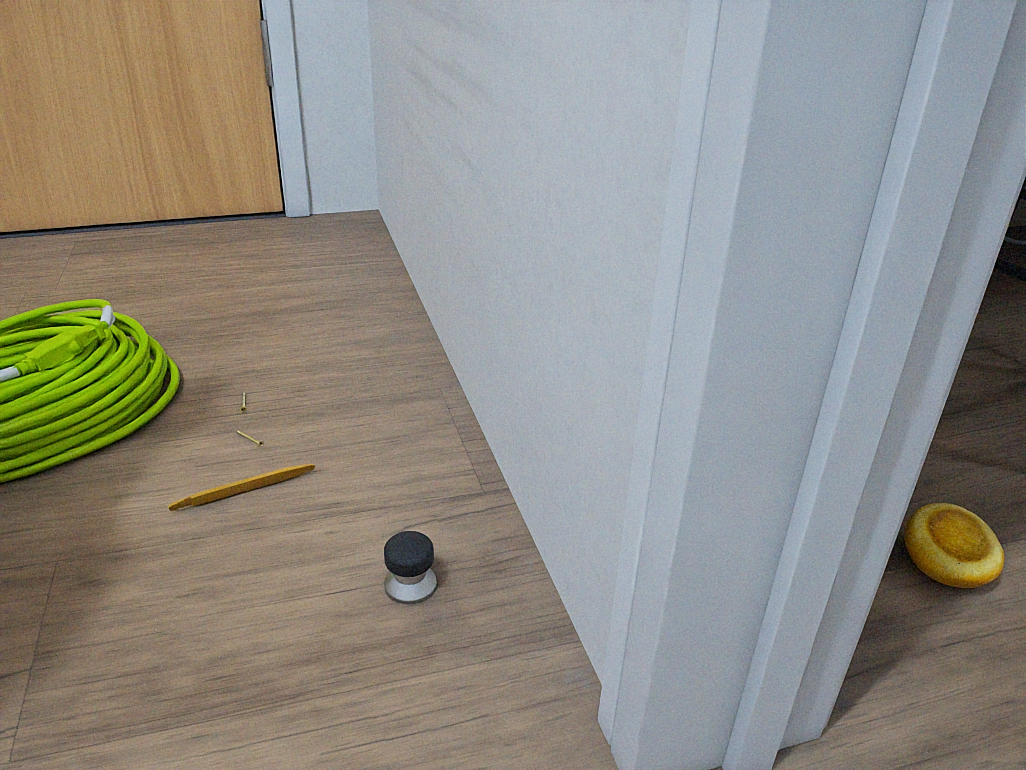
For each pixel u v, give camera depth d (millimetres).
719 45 287
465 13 665
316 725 513
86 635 568
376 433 792
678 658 424
